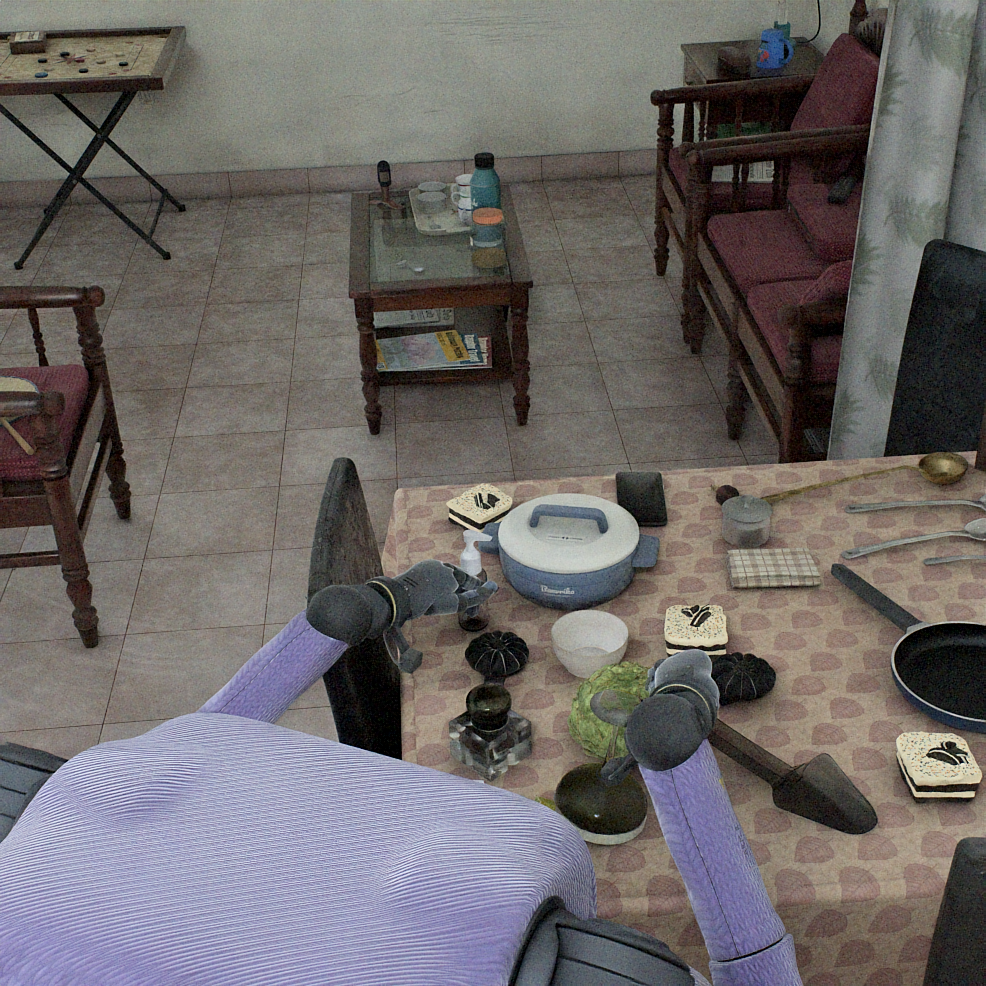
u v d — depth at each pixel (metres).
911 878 1.564
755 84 4.597
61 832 1.070
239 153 5.654
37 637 3.251
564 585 1.958
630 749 1.318
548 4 5.460
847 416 3.046
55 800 1.107
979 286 2.584
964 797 1.648
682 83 5.647
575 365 4.348
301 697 3.037
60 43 5.252
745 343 3.663
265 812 1.097
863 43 4.411
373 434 4.010
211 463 3.903
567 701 1.830
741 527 2.099
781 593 2.017
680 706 1.304
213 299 4.859
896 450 2.809
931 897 1.556
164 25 5.397
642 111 5.690
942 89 2.607
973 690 1.825
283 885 1.018
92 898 1.001
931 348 2.685
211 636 3.232
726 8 5.518
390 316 4.293
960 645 1.903
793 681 1.851
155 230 5.430
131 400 4.238
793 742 1.752
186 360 4.459
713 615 1.906
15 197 5.669
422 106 5.614
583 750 1.729
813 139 4.082
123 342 4.585
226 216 5.540
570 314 4.668
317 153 5.676
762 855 1.597
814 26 5.176
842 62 4.384
